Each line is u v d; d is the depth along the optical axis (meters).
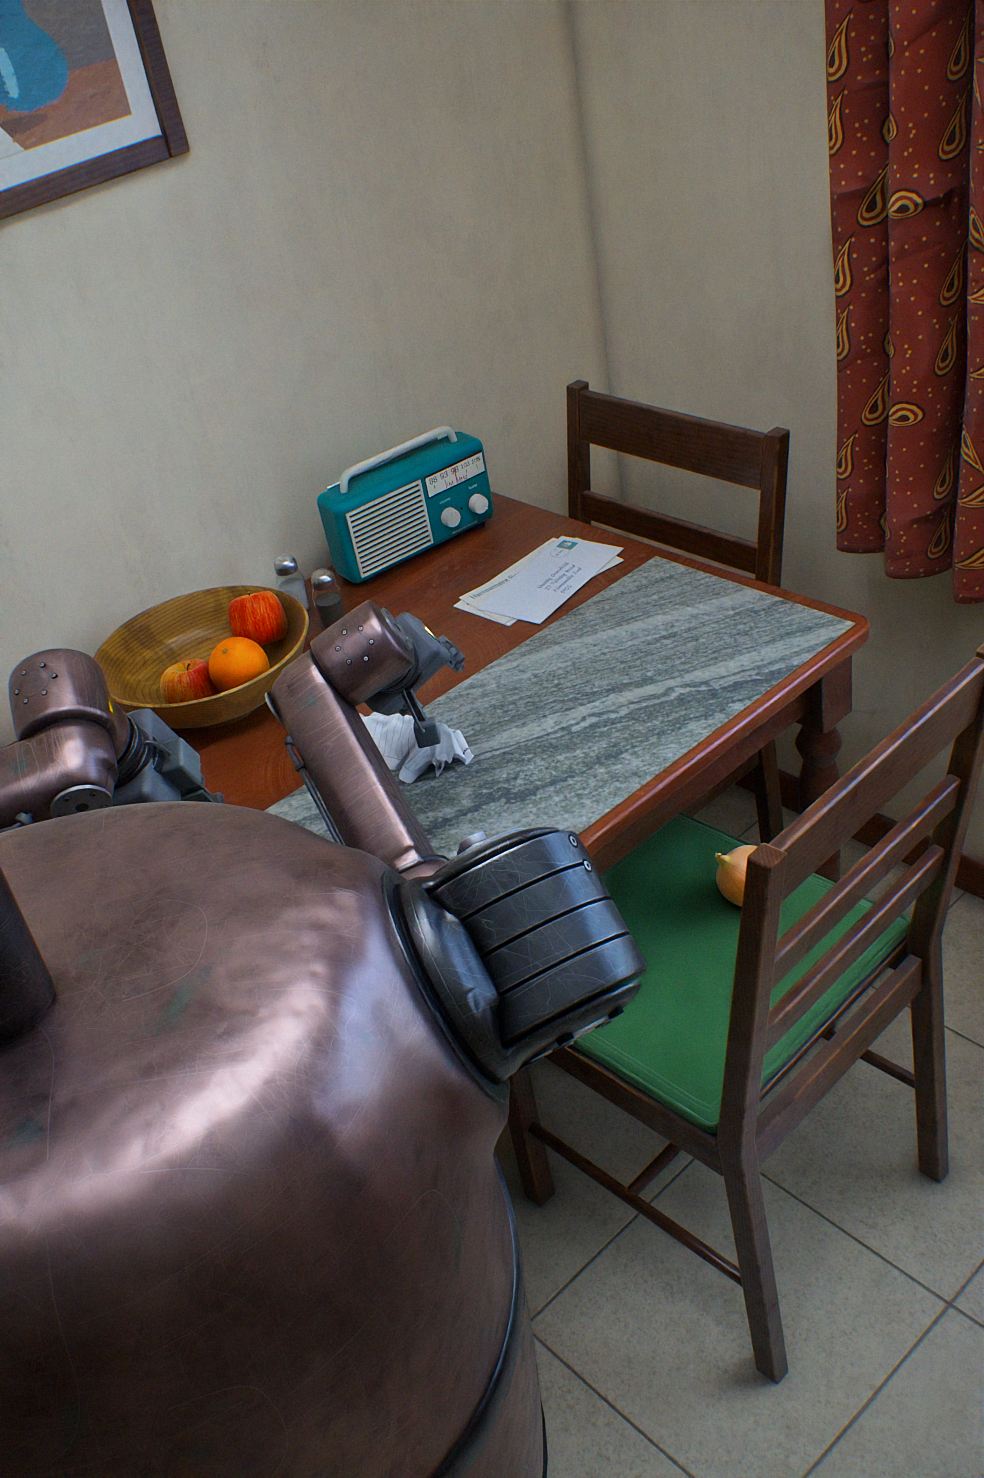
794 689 1.648
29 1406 0.518
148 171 1.699
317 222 1.889
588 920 0.691
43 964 0.615
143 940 0.640
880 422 1.813
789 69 1.824
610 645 1.774
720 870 1.736
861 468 1.862
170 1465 0.546
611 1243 1.933
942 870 1.590
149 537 1.885
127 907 0.665
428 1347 0.618
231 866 0.679
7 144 1.562
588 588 1.905
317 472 2.039
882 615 2.201
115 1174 0.527
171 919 0.650
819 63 1.786
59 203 1.638
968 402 1.637
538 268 2.193
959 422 1.764
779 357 2.090
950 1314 1.769
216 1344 0.536
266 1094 0.555
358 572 1.993
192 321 1.814
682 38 1.924
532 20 2.010
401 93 1.905
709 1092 1.545
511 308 2.184
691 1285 1.862
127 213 1.700
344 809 1.194
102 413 1.773
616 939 0.697
